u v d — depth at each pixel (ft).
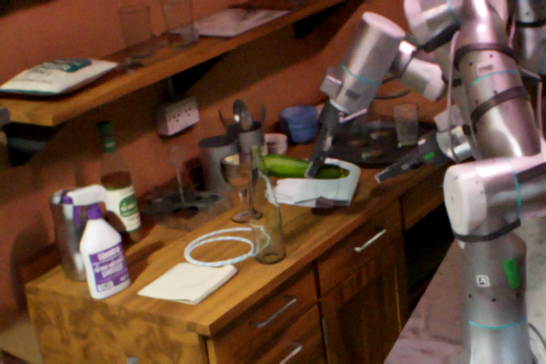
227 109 9.766
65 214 7.639
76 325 7.844
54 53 7.925
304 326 8.246
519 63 8.766
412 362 7.102
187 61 8.113
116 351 7.749
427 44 6.850
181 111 9.049
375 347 9.323
